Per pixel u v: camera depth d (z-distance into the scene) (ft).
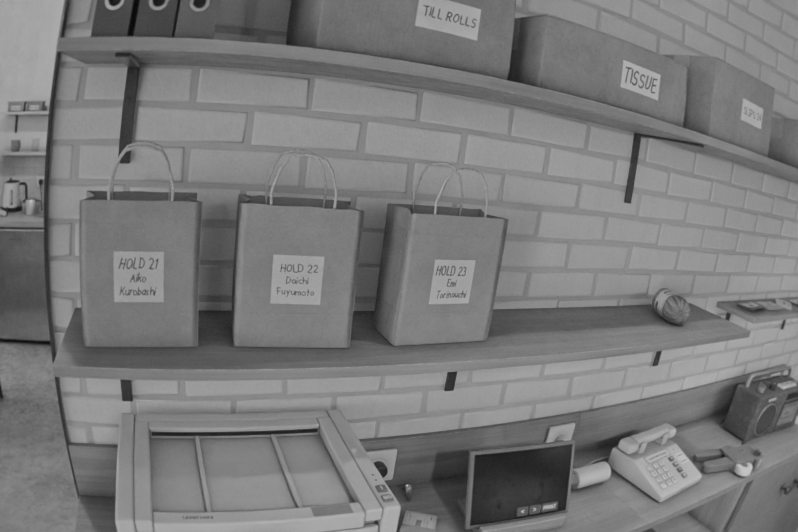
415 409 3.895
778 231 5.103
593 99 2.862
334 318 2.847
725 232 4.687
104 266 2.368
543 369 4.238
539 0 3.370
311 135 3.123
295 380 3.505
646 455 4.184
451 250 2.993
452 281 3.046
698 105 3.337
